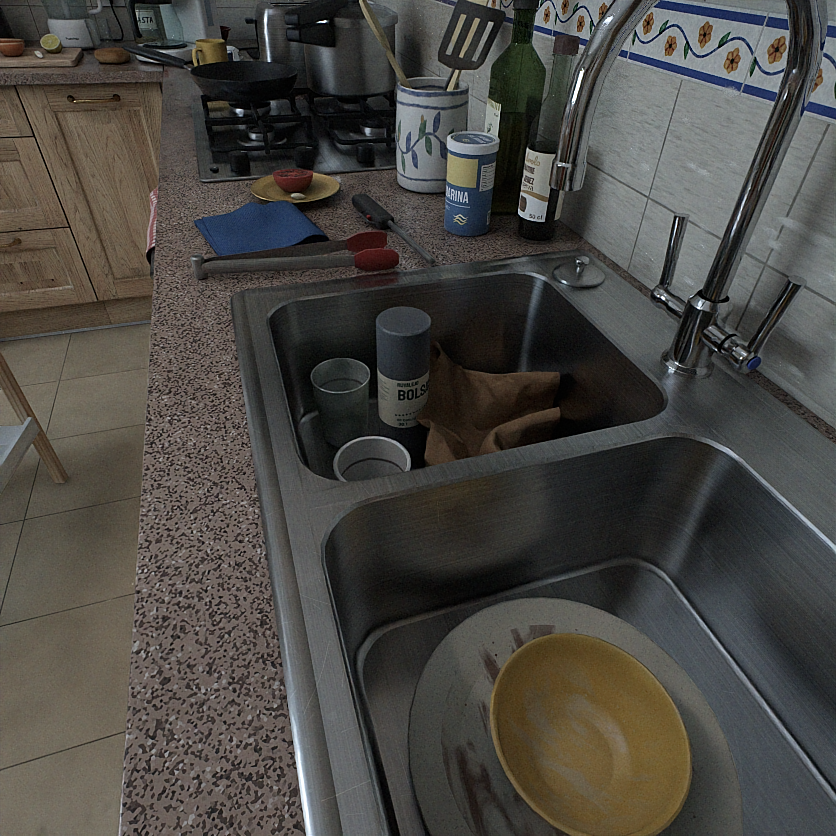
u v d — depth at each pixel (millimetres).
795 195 547
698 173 651
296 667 356
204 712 339
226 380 585
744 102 581
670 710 442
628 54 724
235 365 606
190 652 366
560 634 483
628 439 527
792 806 459
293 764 319
